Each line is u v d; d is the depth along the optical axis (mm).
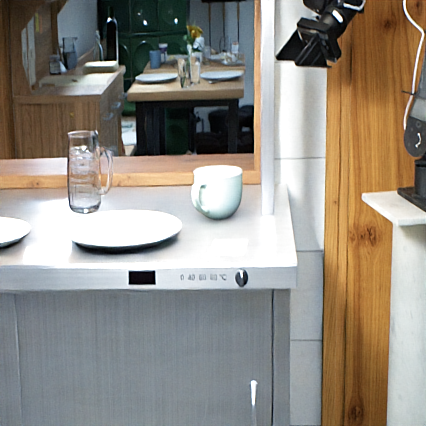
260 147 2691
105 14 7815
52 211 2560
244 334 2191
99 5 7968
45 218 2501
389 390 2372
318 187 2710
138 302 2206
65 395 2279
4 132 4962
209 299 2183
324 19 2315
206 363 2217
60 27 6333
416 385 2302
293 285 2092
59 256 2201
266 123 2374
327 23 2278
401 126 2615
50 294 2229
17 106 5041
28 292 2205
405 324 2288
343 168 2675
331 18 2312
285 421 2196
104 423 2282
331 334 2771
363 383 2786
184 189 2704
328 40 2282
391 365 2350
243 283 2089
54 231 2388
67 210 2562
